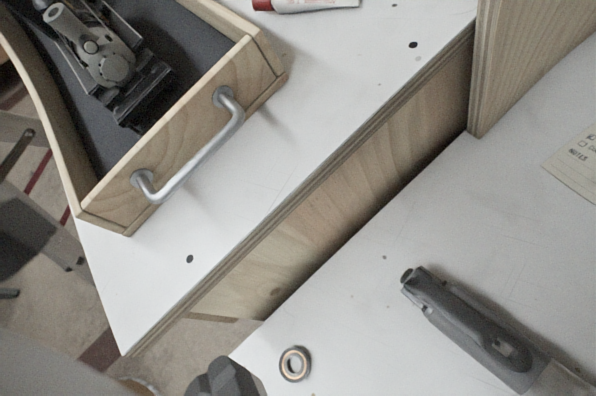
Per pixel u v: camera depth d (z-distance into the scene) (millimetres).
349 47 278
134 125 294
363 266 359
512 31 247
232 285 308
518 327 289
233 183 270
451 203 349
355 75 265
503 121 360
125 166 245
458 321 267
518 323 290
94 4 333
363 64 266
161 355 1282
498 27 230
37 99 340
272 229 264
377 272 351
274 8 316
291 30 313
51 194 1965
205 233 262
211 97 254
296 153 258
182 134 258
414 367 308
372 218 375
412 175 402
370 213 399
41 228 61
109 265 289
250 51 249
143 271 272
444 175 363
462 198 347
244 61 252
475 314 263
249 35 247
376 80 256
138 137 287
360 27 282
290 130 269
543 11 256
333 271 369
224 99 250
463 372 292
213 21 309
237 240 249
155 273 266
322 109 265
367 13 285
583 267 287
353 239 374
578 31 330
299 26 311
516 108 360
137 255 280
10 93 2683
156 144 250
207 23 333
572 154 321
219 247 253
